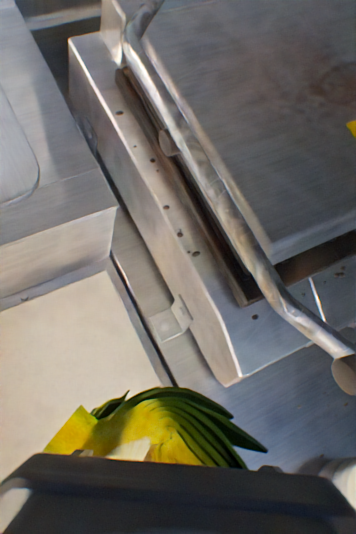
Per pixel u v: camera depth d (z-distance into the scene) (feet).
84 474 0.443
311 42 1.508
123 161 1.630
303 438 1.631
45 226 1.355
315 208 1.264
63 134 1.483
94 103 1.680
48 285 1.673
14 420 1.452
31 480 0.422
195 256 1.448
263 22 1.503
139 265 1.765
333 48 1.516
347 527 0.410
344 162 1.343
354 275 1.553
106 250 1.678
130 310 1.693
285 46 1.479
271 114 1.362
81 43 1.689
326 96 1.429
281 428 1.631
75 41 1.688
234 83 1.382
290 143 1.334
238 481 0.455
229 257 1.428
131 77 1.603
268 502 0.417
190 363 1.659
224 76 1.385
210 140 1.288
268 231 1.210
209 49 1.415
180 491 0.421
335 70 1.479
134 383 1.559
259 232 1.210
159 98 1.285
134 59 1.326
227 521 0.389
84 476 0.438
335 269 1.528
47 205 1.381
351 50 1.528
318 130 1.371
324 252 1.497
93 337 1.592
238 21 1.484
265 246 1.203
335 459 1.603
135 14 1.387
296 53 1.477
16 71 1.542
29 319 1.576
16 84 1.523
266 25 1.500
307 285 1.491
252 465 1.567
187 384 1.629
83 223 1.418
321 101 1.418
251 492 0.431
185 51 1.394
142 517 0.385
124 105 1.619
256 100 1.372
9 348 1.529
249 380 1.674
